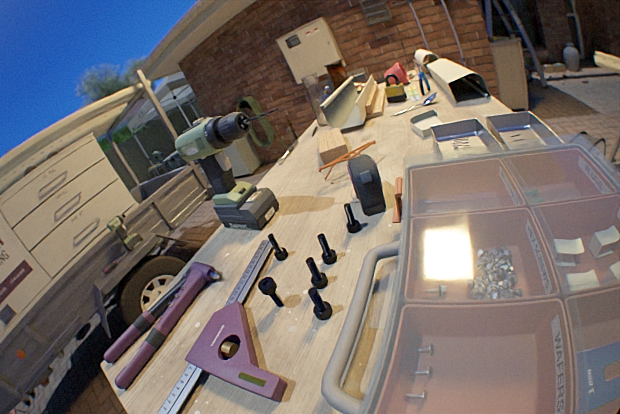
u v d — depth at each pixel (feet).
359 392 0.465
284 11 7.113
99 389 3.715
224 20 8.205
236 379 0.597
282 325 0.795
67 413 3.061
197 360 0.715
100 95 71.261
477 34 4.223
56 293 3.219
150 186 8.277
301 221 1.327
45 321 2.890
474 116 1.289
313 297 0.698
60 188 3.710
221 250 1.456
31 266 2.876
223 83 10.525
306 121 9.726
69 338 3.135
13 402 2.031
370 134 1.926
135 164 19.940
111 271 3.784
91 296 3.772
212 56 9.822
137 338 1.033
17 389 1.842
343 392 0.412
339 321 0.702
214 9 6.716
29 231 2.941
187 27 7.650
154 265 4.319
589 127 2.133
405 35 5.670
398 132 1.695
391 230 0.927
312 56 7.415
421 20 5.054
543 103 4.235
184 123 24.530
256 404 0.553
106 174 4.279
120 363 0.898
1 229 2.501
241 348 0.699
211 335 0.802
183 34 7.939
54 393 3.744
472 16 3.962
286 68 8.634
